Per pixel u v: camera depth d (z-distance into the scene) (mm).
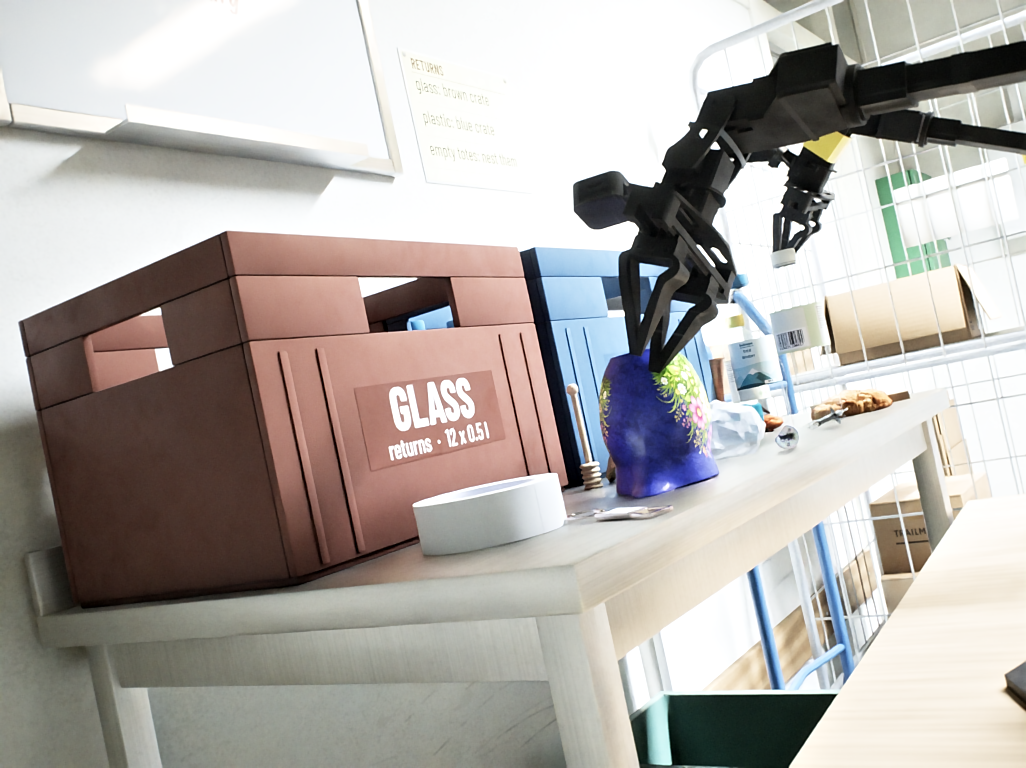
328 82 1362
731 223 2556
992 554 1120
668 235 731
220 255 726
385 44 1503
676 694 1580
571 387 1004
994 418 4224
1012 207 2497
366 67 1436
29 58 998
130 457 812
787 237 1373
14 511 912
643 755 1492
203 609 752
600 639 603
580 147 1956
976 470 4286
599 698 590
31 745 885
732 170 789
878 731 682
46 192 999
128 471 815
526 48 1854
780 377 1394
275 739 1101
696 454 846
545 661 606
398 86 1510
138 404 799
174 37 1156
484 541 702
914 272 3883
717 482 812
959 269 2079
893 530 2392
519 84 1808
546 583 565
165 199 1117
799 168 1314
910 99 708
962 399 4290
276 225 1249
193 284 746
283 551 720
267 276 745
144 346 983
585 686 590
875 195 3905
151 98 1113
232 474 742
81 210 1028
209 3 1211
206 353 746
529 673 622
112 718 891
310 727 1144
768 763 1485
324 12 1383
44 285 978
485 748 1387
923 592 1020
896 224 3903
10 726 874
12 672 884
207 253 734
